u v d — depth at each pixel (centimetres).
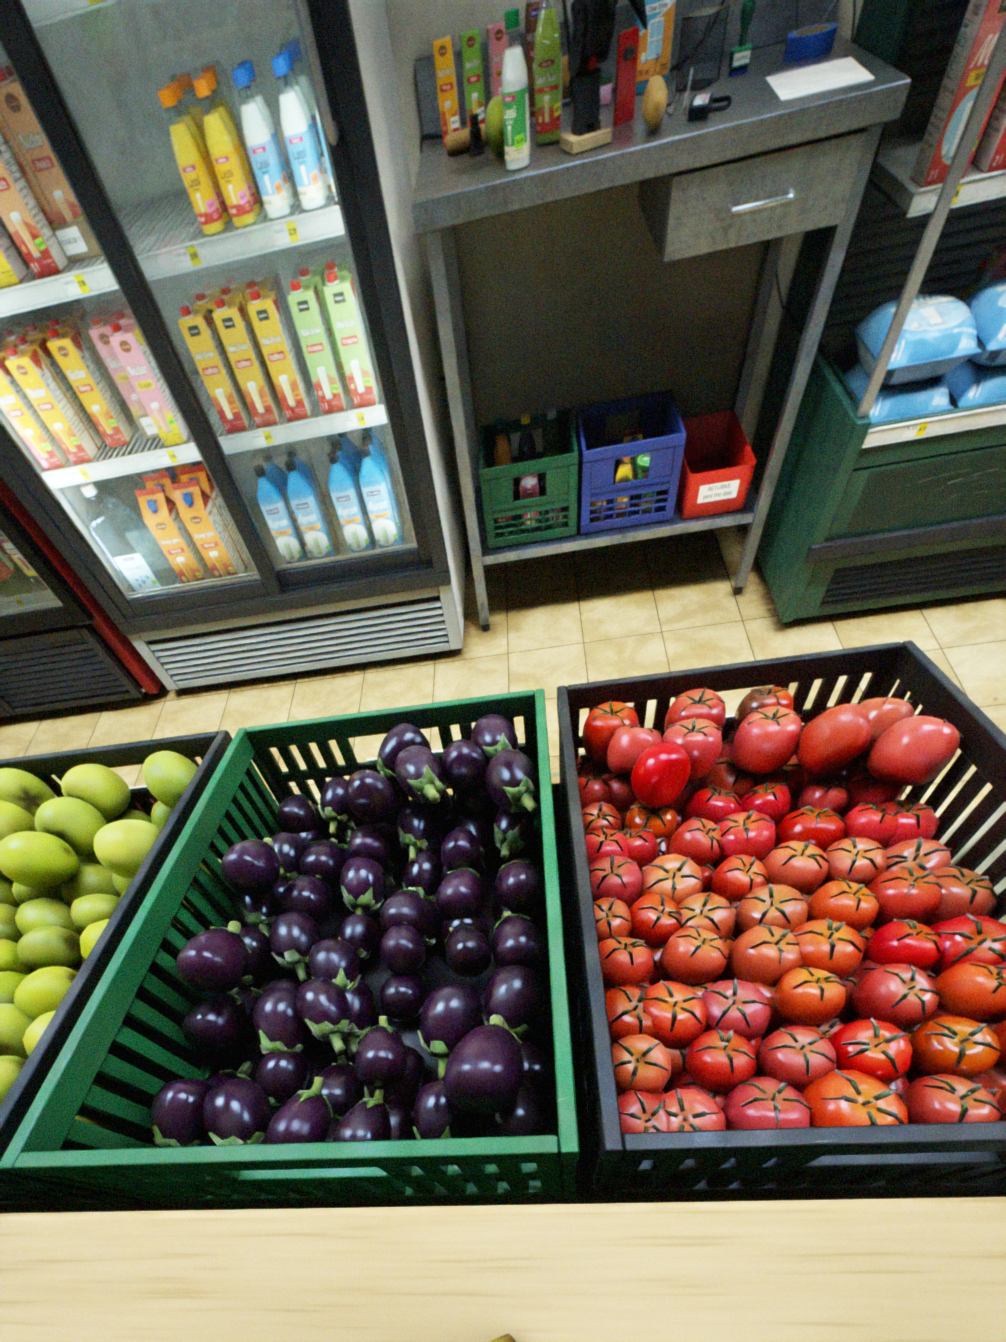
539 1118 34.9
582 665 175.0
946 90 99.8
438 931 52.2
